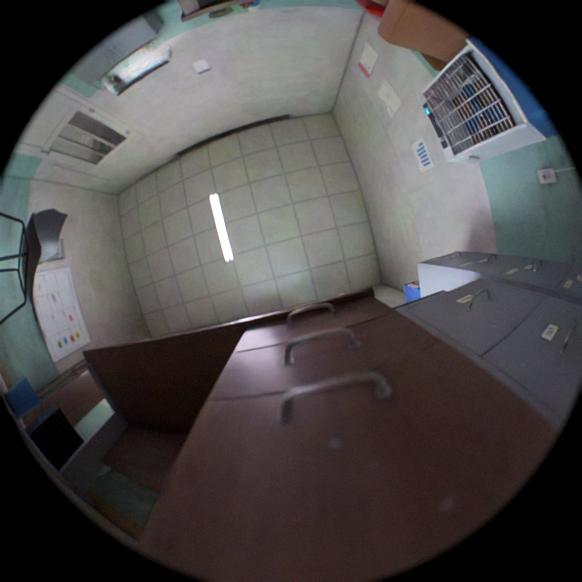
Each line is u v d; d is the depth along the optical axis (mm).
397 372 226
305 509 84
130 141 1639
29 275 311
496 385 115
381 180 2100
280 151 2716
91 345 1810
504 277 463
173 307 3211
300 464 135
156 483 383
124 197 2804
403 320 359
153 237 2973
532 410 51
